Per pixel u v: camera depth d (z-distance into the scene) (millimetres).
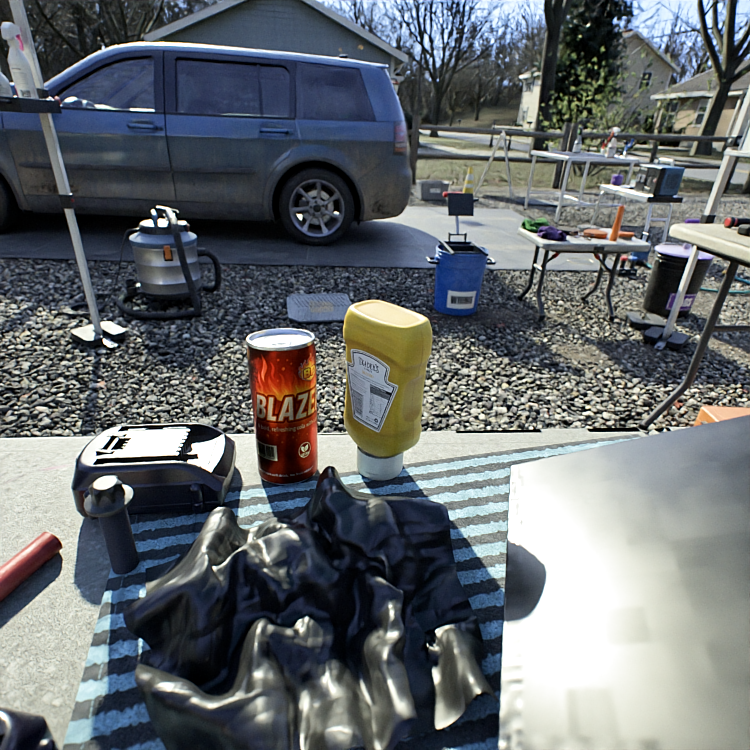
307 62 3978
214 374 2181
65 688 270
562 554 286
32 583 326
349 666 270
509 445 486
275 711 220
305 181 4116
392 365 362
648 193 4452
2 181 3968
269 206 4180
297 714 243
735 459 292
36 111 1817
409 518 334
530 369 2361
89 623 303
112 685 267
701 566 243
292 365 374
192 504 367
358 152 4062
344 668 266
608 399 2134
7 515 378
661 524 274
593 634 236
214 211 4193
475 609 316
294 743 230
